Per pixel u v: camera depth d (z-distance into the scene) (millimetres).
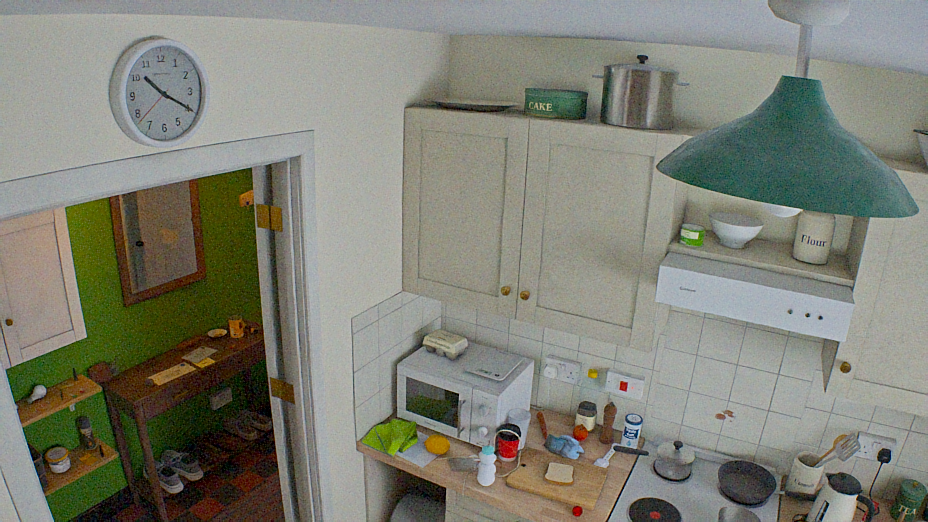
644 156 1748
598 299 1943
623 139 1759
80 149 1119
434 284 2243
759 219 1902
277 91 1575
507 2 961
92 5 906
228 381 3517
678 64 1901
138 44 1171
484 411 2137
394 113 2067
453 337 2397
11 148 987
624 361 2276
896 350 1507
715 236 1914
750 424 2083
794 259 1709
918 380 1488
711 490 1994
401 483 2582
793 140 546
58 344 2307
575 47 2057
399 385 2337
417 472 2117
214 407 3398
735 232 1739
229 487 3197
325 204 1844
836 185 502
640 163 1760
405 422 2329
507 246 2049
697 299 1643
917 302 1448
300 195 1731
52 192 1066
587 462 2163
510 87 2219
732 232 1744
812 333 1501
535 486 2000
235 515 2983
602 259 1901
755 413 2064
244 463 3415
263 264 1877
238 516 2979
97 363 2700
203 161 1388
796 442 2010
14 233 2068
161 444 3124
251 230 3475
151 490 2869
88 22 1069
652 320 1861
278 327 1977
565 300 2004
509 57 2188
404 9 1178
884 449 1800
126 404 2643
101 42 1106
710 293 1620
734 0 677
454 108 2084
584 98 1928
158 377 2780
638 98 1736
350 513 2296
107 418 2789
